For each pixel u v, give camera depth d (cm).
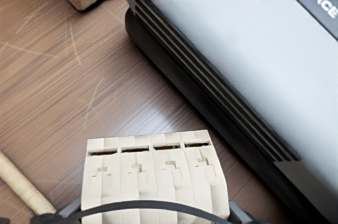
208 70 14.2
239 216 12.4
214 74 13.9
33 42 22.0
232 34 12.9
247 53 12.8
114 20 23.5
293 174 14.9
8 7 22.4
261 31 13.0
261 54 12.8
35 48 21.9
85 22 23.0
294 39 13.2
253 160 18.3
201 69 14.7
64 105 21.2
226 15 13.0
